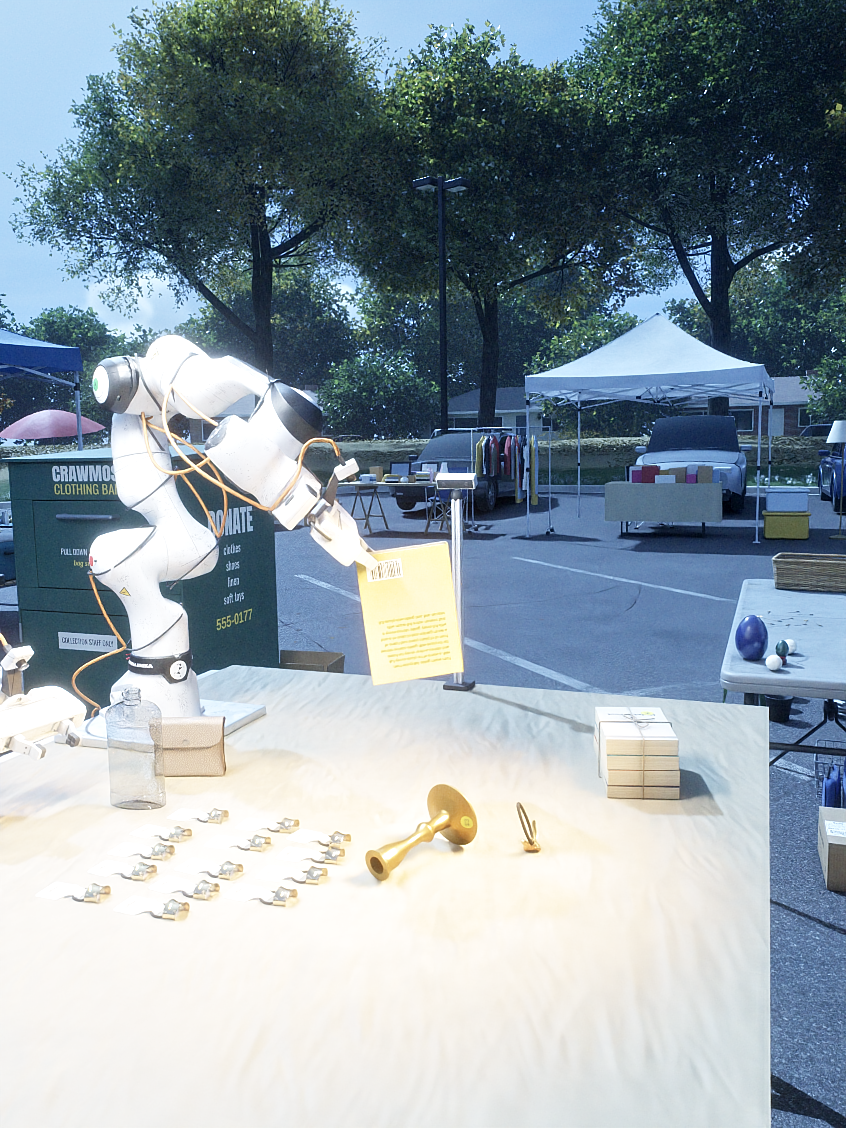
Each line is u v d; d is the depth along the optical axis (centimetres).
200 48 3120.3
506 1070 82.2
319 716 191.8
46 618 385.3
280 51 3013.9
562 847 127.5
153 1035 88.0
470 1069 82.5
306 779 155.4
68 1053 85.6
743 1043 85.3
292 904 112.9
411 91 2996.7
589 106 2873.3
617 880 117.6
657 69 2874.8
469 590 867.4
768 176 3012.8
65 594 380.0
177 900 111.8
